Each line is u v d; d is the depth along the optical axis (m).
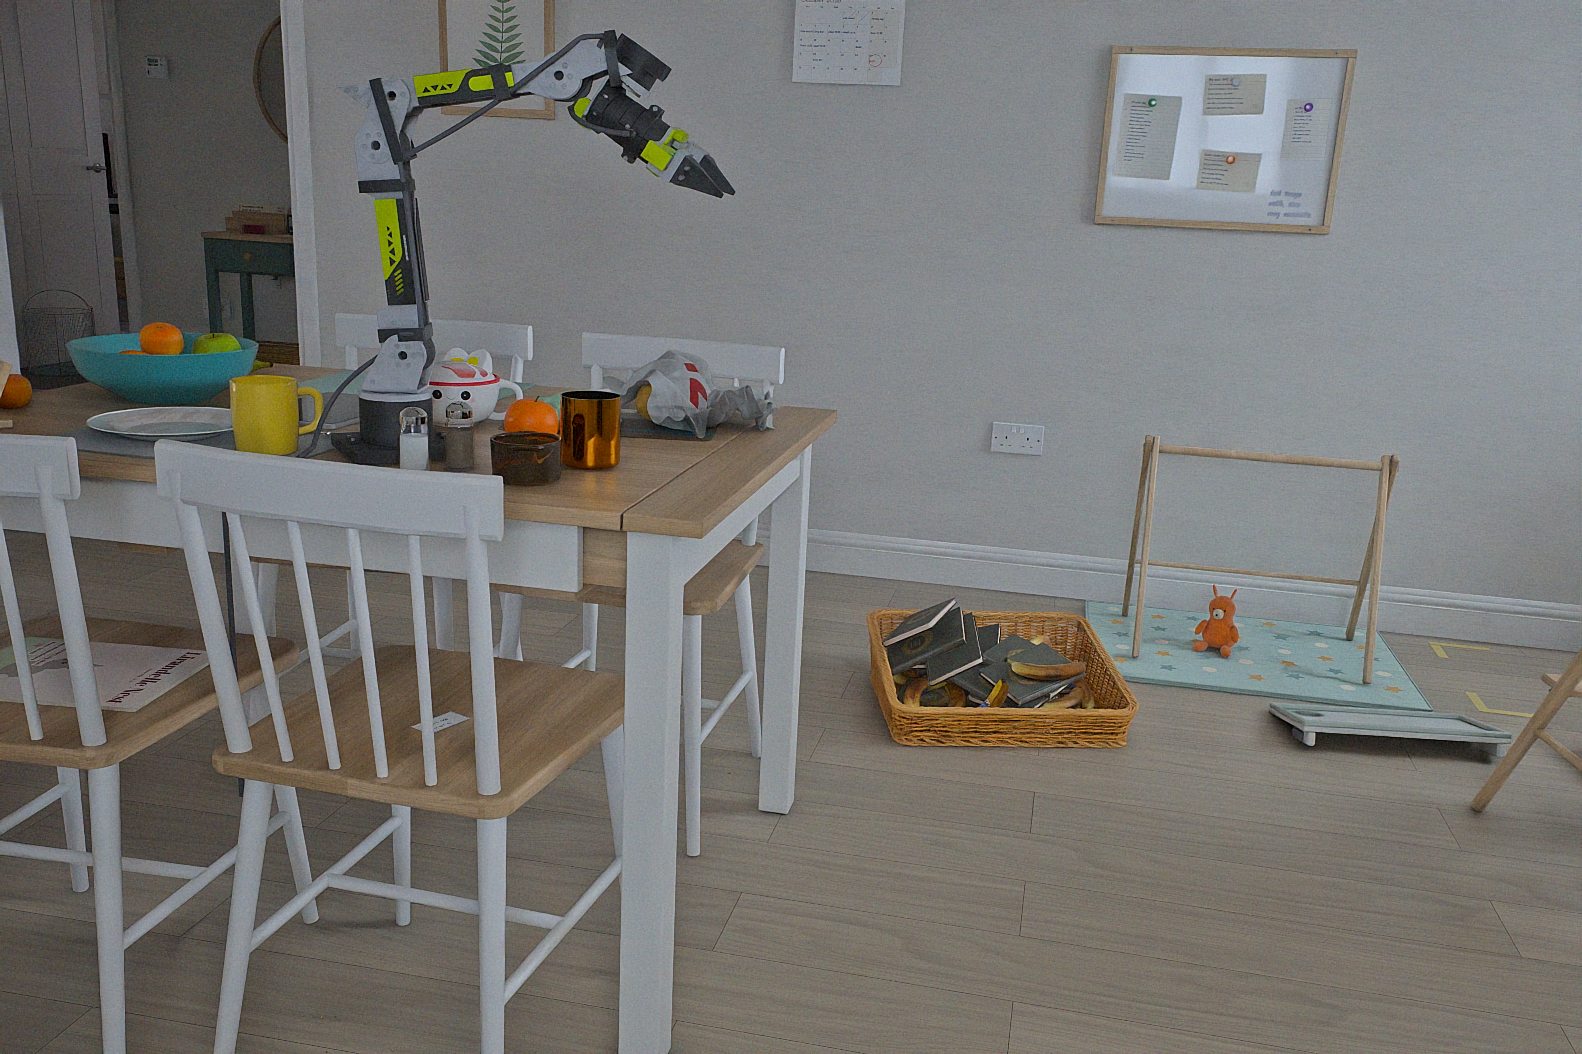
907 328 3.846
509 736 1.668
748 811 2.504
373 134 1.695
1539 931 2.233
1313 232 3.546
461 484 1.371
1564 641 3.661
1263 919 2.221
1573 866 2.461
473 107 3.939
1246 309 3.641
